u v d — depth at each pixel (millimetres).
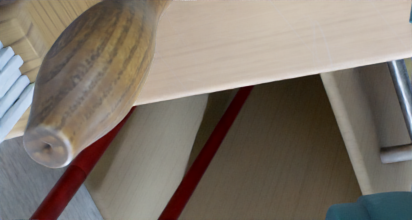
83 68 219
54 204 726
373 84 900
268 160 1117
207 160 936
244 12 365
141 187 1021
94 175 937
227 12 367
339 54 364
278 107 1212
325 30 359
